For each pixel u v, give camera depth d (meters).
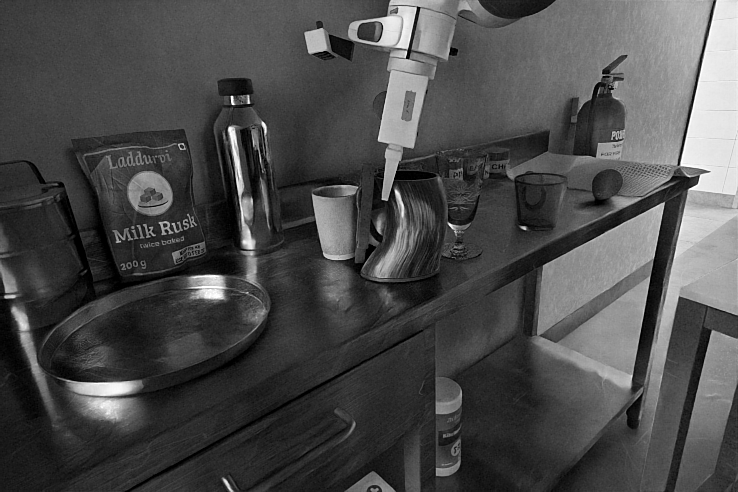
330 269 0.728
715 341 1.963
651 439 0.843
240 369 0.493
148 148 0.684
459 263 0.726
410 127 0.576
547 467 1.177
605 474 1.369
